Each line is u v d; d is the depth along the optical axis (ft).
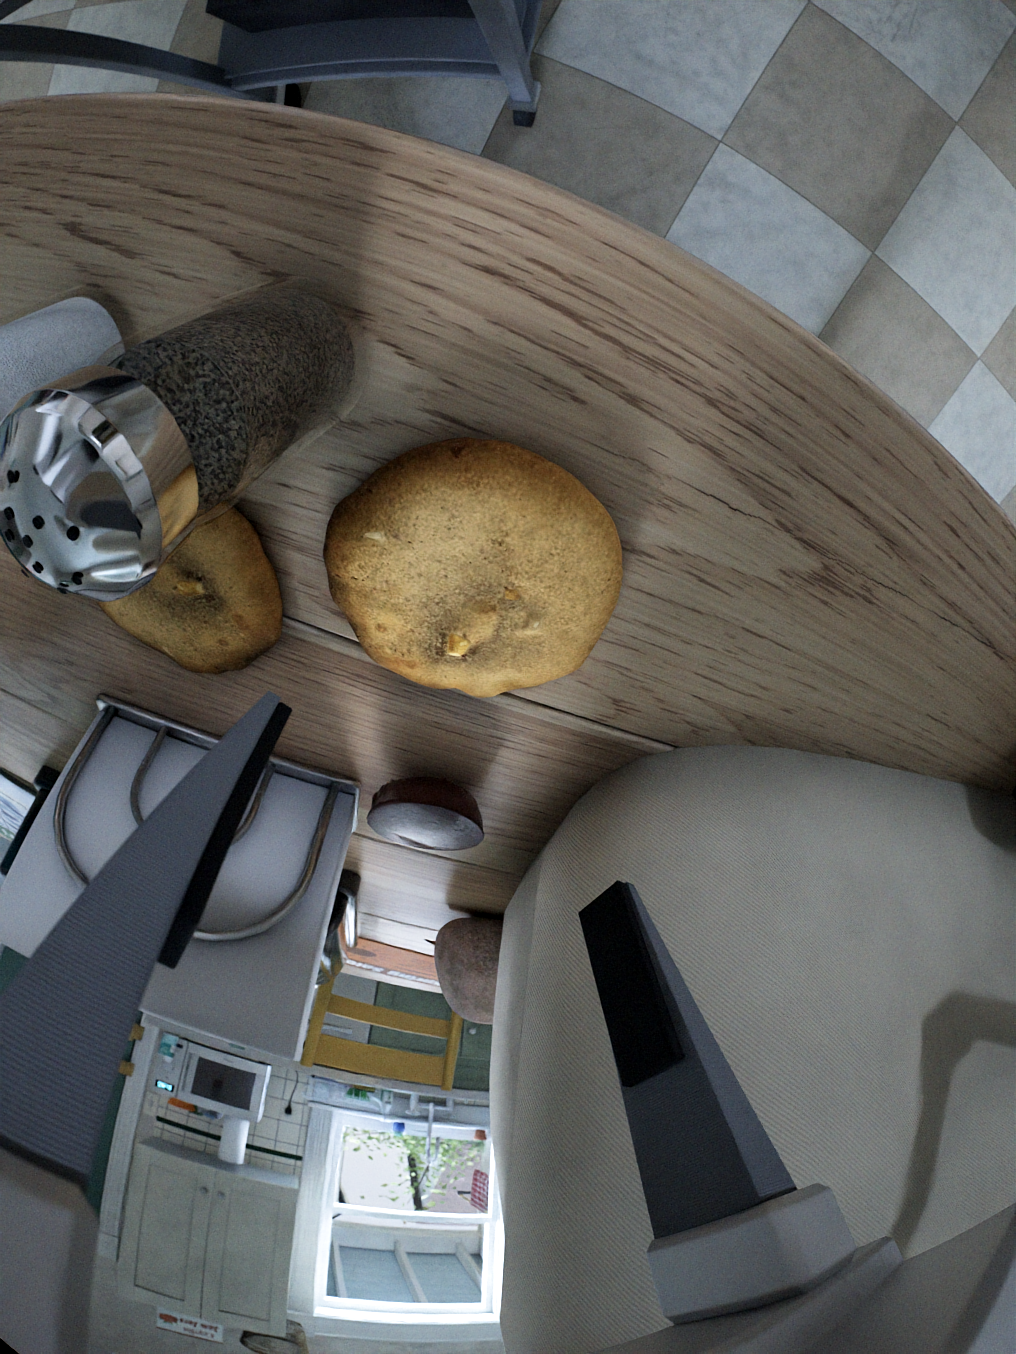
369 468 0.429
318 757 0.731
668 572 0.502
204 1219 3.325
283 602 0.532
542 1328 0.221
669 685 0.609
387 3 0.805
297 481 0.434
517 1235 0.316
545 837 0.871
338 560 0.454
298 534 0.474
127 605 0.476
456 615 0.487
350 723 0.672
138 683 0.634
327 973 1.121
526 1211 0.328
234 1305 2.556
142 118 0.191
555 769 0.729
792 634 0.551
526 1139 0.391
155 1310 2.140
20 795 0.969
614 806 0.613
